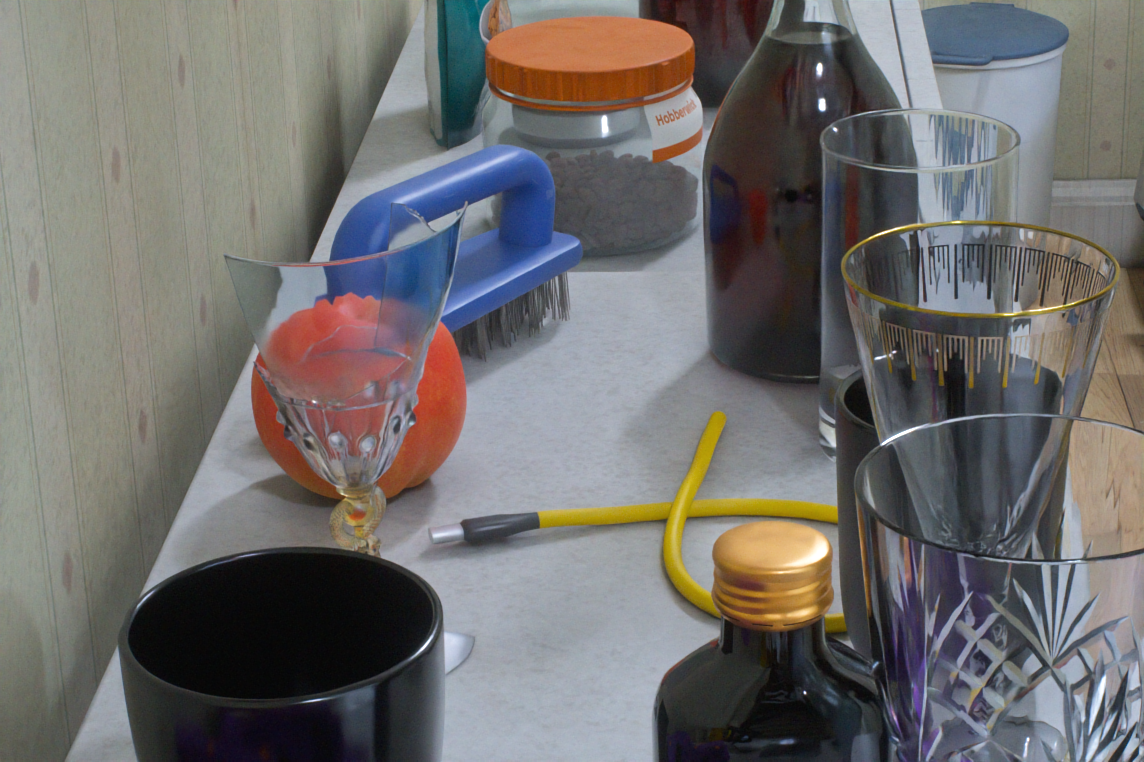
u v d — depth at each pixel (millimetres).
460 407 1054
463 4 1528
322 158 1530
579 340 1216
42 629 924
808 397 1147
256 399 1049
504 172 1190
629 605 975
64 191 957
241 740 734
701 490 1064
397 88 1671
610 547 1019
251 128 1314
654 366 1185
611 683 922
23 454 901
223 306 1242
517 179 1198
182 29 1156
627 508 1035
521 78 1352
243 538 1037
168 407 1125
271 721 731
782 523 712
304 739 734
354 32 1655
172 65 1136
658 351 1201
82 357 981
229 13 1260
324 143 1537
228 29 1258
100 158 1010
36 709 916
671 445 1105
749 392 1154
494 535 1021
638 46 1375
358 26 1672
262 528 1044
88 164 992
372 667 821
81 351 980
